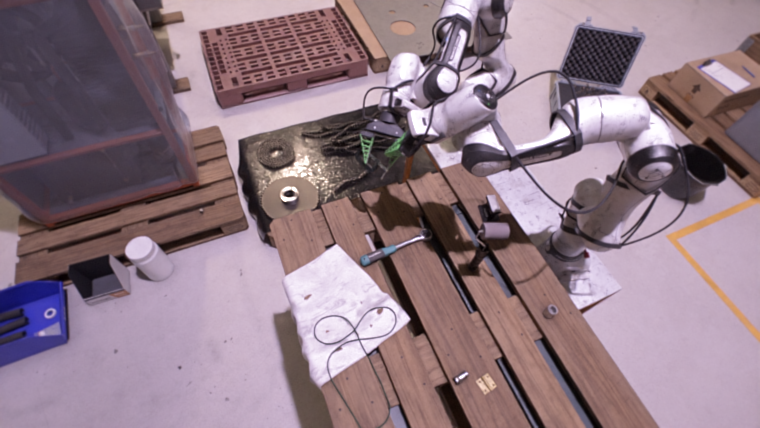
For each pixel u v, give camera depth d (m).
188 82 3.037
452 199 1.416
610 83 3.038
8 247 2.252
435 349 1.106
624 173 1.040
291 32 3.253
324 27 3.295
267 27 3.264
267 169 2.472
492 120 0.937
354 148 2.604
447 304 1.179
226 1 3.715
